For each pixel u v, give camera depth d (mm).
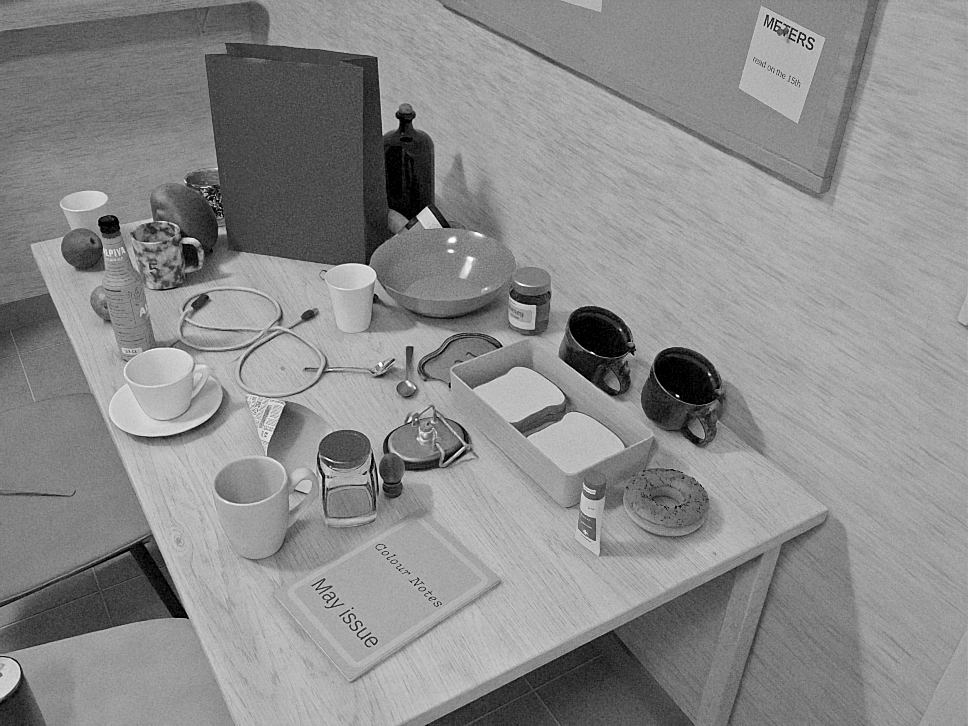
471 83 1711
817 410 1196
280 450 1252
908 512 1115
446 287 1597
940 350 1013
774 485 1224
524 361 1398
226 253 1681
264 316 1517
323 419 1237
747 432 1326
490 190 1763
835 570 1251
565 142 1508
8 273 2698
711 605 1524
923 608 1138
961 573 1074
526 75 1550
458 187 1871
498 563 1101
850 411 1149
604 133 1414
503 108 1641
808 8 1019
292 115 1529
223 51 2692
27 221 2651
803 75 1048
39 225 2674
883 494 1141
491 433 1269
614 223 1456
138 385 1233
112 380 1367
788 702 1421
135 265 1638
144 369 1295
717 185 1237
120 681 1271
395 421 1309
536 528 1149
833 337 1139
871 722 1275
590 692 1822
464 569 1084
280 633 1011
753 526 1162
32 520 1515
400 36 1902
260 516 1038
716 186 1239
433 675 973
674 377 1331
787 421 1249
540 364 1381
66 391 2545
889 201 1015
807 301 1158
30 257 2707
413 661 986
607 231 1478
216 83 1530
